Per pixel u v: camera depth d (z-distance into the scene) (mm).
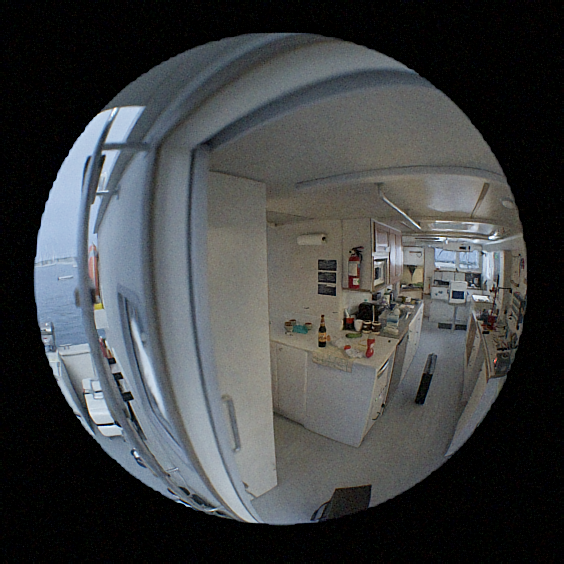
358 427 1567
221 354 851
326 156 671
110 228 769
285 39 105
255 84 184
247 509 494
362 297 2684
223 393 858
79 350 1608
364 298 2739
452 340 3554
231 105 226
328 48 106
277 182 978
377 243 2103
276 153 654
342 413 1670
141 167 394
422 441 1365
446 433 1295
